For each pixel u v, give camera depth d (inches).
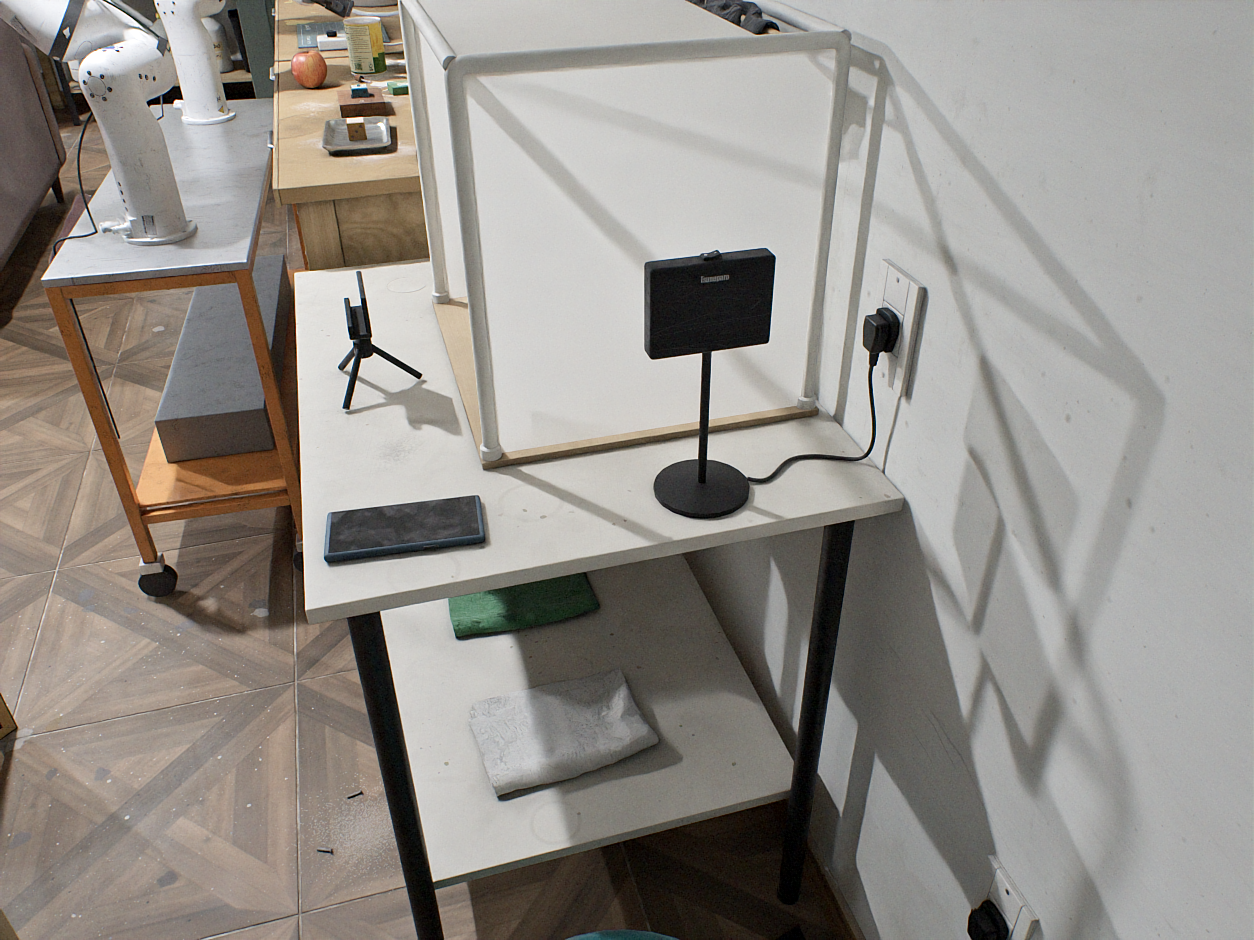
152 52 65.93
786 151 38.70
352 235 62.11
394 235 62.86
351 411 46.18
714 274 35.03
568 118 35.62
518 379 40.73
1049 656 32.99
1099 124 26.95
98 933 55.83
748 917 56.44
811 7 41.48
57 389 107.56
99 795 63.58
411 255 63.87
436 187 52.07
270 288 98.50
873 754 47.68
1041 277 30.27
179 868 59.21
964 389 35.23
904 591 41.99
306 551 37.58
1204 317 24.63
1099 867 32.26
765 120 37.77
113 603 78.79
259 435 80.32
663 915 56.57
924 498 39.14
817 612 44.94
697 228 39.38
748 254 35.44
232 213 74.15
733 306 35.98
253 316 68.73
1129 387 27.48
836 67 37.35
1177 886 28.88
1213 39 23.08
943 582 38.79
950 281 34.98
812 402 45.27
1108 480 28.89
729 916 56.50
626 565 68.84
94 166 173.26
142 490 76.65
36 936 55.70
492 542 37.98
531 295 38.89
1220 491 25.03
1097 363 28.54
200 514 76.19
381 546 37.20
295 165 61.82
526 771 53.27
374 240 62.67
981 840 39.21
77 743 67.10
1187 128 24.19
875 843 49.16
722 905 57.06
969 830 40.00
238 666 72.99
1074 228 28.54
